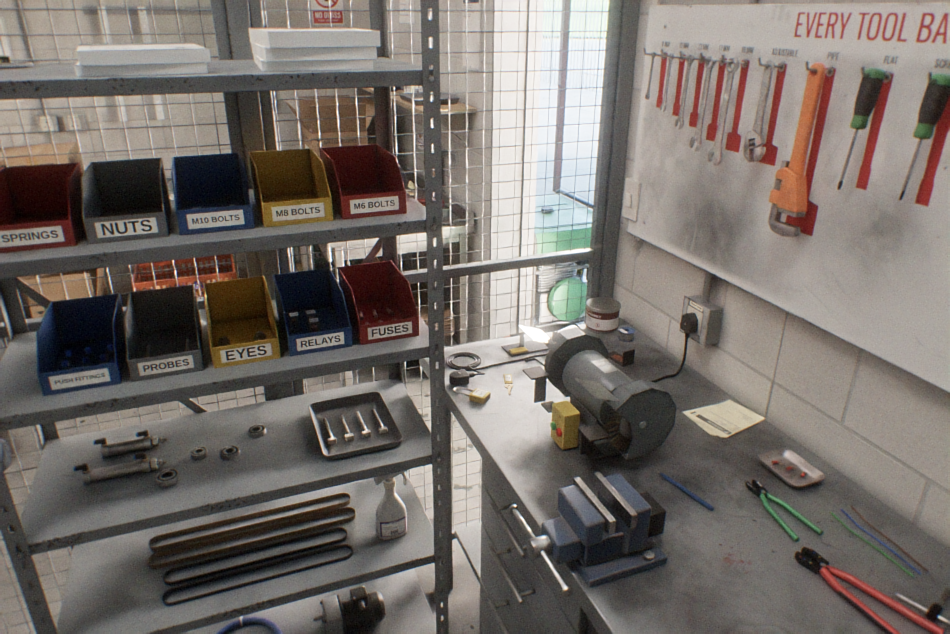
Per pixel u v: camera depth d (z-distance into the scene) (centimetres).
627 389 138.7
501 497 158.6
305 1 417.5
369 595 204.7
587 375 151.8
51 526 145.2
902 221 122.6
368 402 191.0
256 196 150.1
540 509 135.7
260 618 204.8
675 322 195.0
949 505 125.5
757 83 149.6
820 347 148.0
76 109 395.6
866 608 111.7
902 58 118.3
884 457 136.9
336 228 138.8
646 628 109.6
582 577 118.8
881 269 127.9
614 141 202.5
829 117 133.7
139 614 163.7
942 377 119.8
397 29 410.7
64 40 381.2
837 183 134.2
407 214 148.6
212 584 172.3
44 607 146.3
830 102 133.0
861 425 140.9
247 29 156.6
